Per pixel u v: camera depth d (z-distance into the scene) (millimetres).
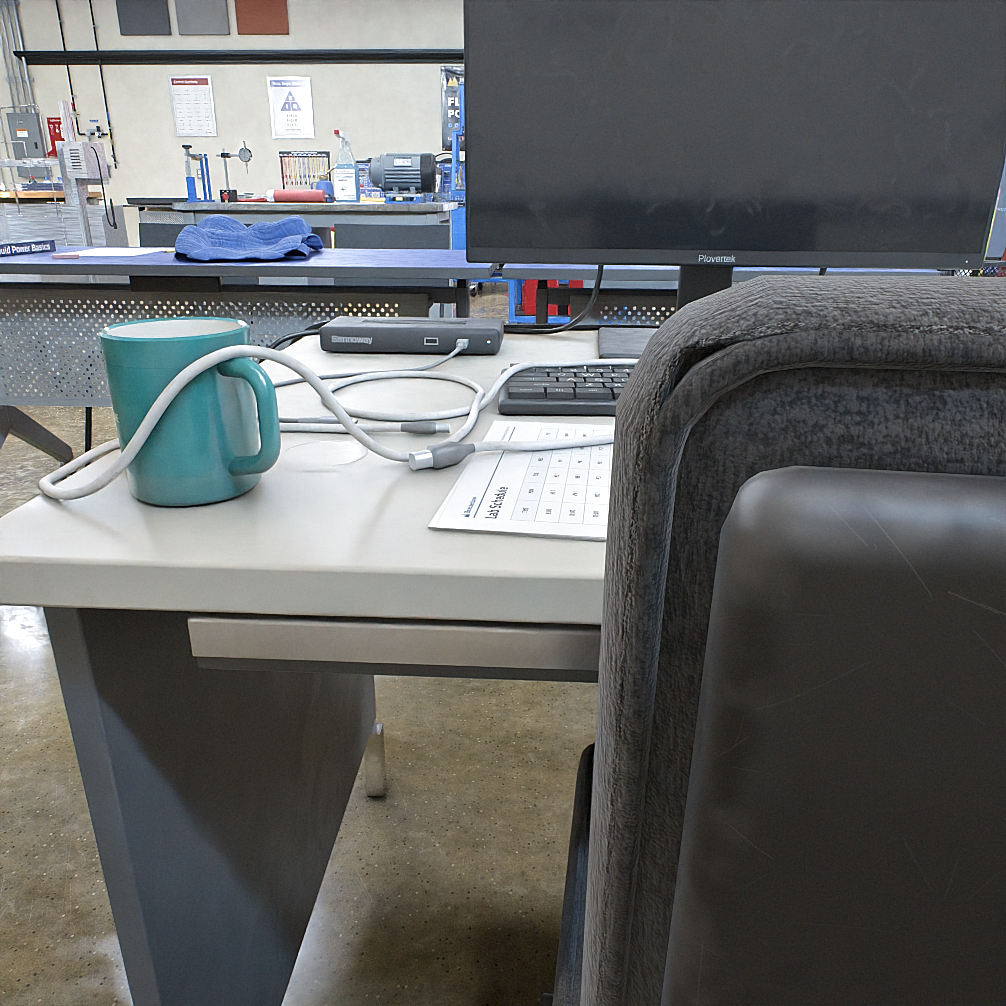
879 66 773
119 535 419
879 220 821
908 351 109
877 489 94
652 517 126
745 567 97
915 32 760
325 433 597
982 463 110
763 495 97
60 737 1427
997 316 107
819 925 118
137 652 510
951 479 95
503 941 1042
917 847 109
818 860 113
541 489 478
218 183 9975
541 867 1157
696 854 121
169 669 555
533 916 1078
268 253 1915
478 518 436
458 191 7170
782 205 826
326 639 419
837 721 102
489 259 877
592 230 855
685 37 782
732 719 107
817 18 764
